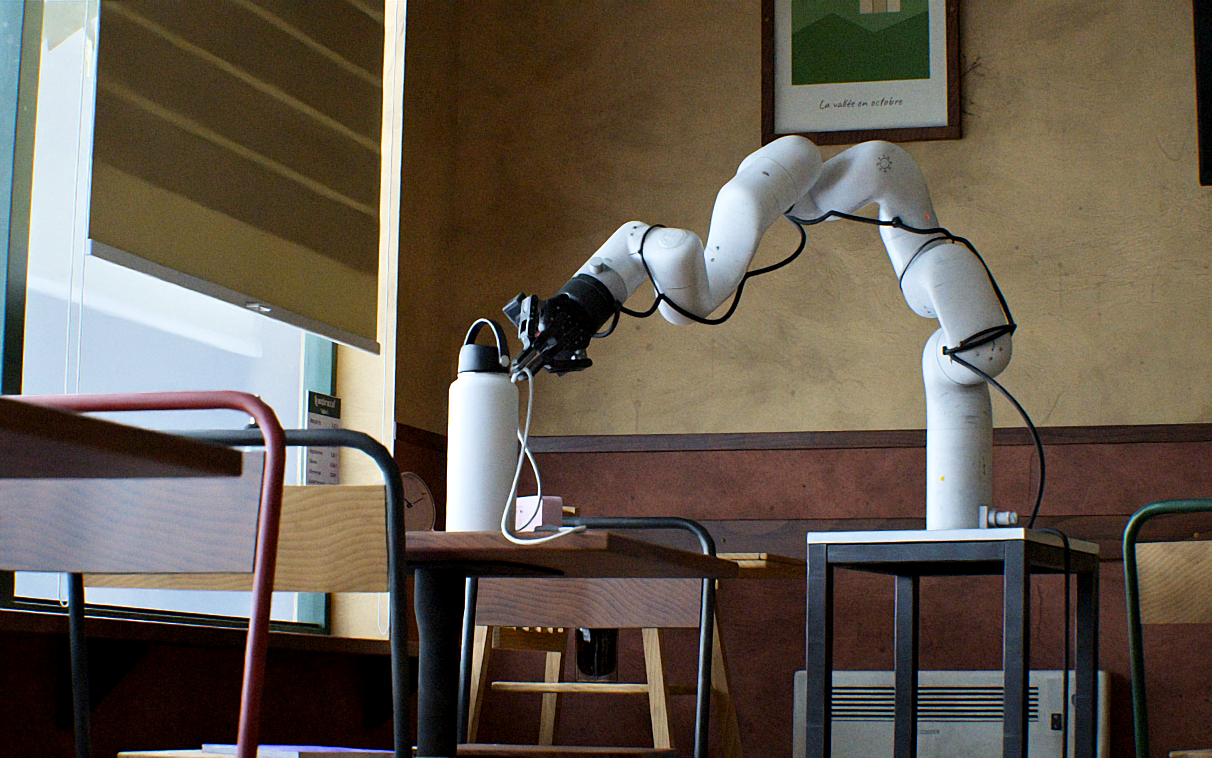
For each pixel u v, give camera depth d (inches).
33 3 147.51
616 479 194.89
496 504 126.20
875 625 187.02
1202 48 182.05
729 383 193.19
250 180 167.70
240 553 96.37
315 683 173.25
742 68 196.28
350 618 187.58
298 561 112.89
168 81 156.44
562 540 122.50
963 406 139.92
